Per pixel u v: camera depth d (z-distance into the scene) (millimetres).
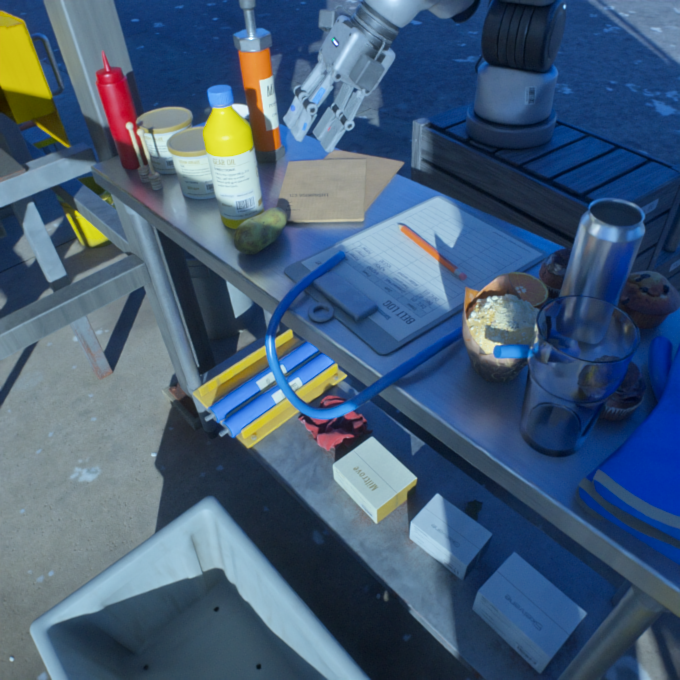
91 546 1453
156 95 3847
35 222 1493
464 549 1089
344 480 1248
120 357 1970
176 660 1158
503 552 1151
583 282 615
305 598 1331
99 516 1517
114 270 1356
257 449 1374
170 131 998
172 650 1173
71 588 1372
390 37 722
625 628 594
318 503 1258
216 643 1180
